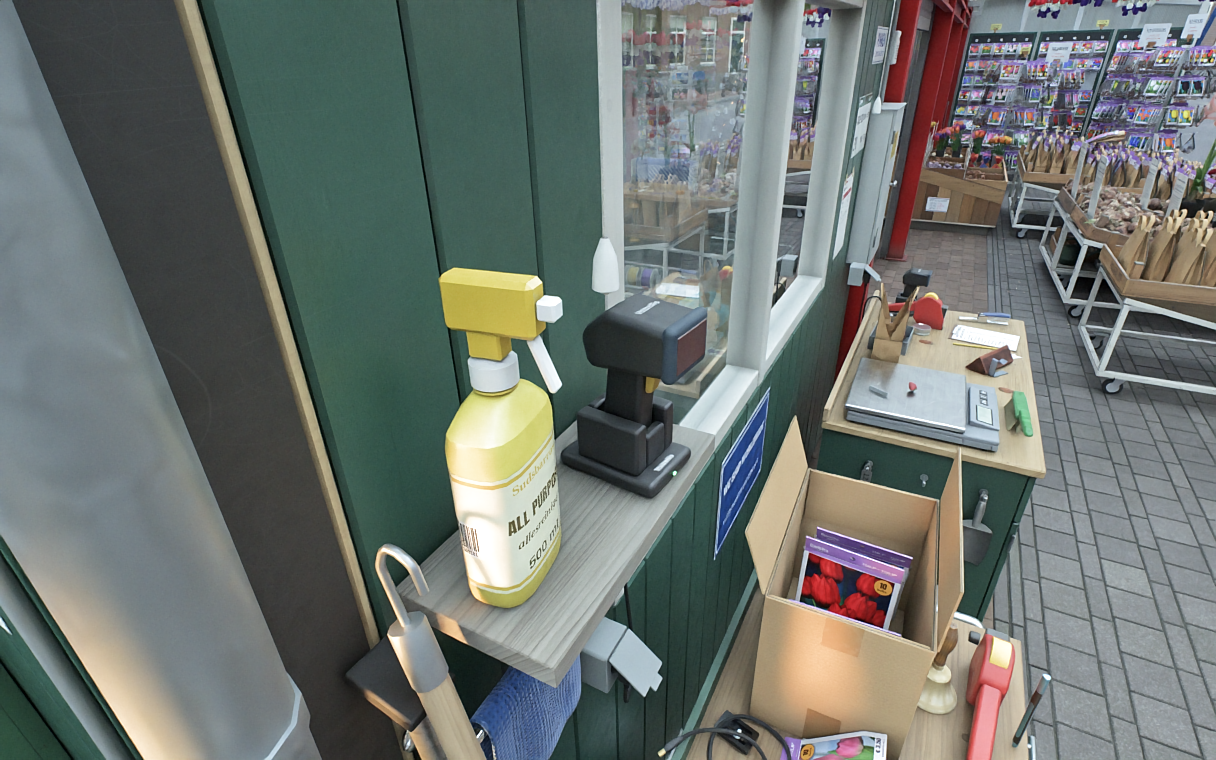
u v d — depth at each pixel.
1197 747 1.805
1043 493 2.837
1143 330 4.404
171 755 0.293
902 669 0.805
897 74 2.614
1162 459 3.056
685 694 1.613
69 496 0.225
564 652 0.448
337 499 0.438
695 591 1.472
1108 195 5.005
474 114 0.480
